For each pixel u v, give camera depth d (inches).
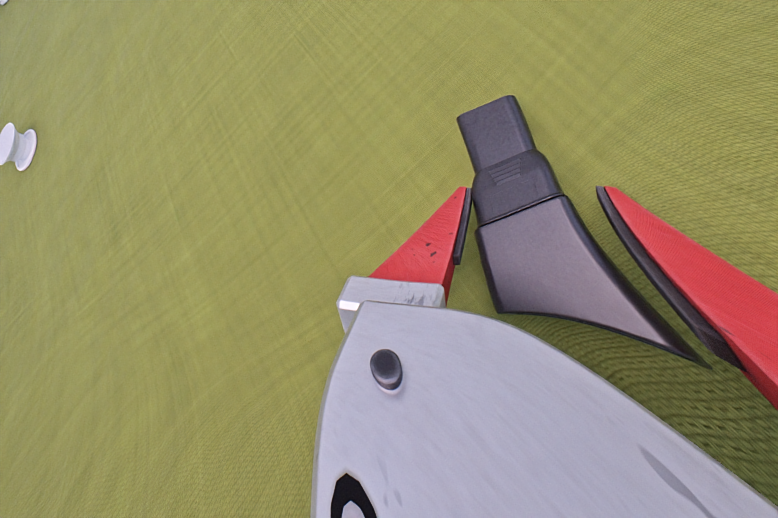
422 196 6.45
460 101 6.70
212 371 7.16
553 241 4.30
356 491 2.53
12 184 15.35
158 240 9.54
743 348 3.48
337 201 7.30
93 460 8.13
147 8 14.23
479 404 2.67
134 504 7.31
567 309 4.05
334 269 6.80
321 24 9.15
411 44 7.65
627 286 3.99
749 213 4.49
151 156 10.91
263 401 6.38
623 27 5.45
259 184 8.46
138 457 7.50
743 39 4.90
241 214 8.43
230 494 6.34
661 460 2.61
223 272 8.10
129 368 8.36
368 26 8.38
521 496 2.49
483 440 2.58
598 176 4.96
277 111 8.93
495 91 6.42
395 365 2.83
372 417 2.69
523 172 5.00
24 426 9.72
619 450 2.60
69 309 10.41
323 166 7.75
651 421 2.68
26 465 9.23
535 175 4.86
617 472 2.56
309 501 5.71
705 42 4.98
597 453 2.59
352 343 3.17
